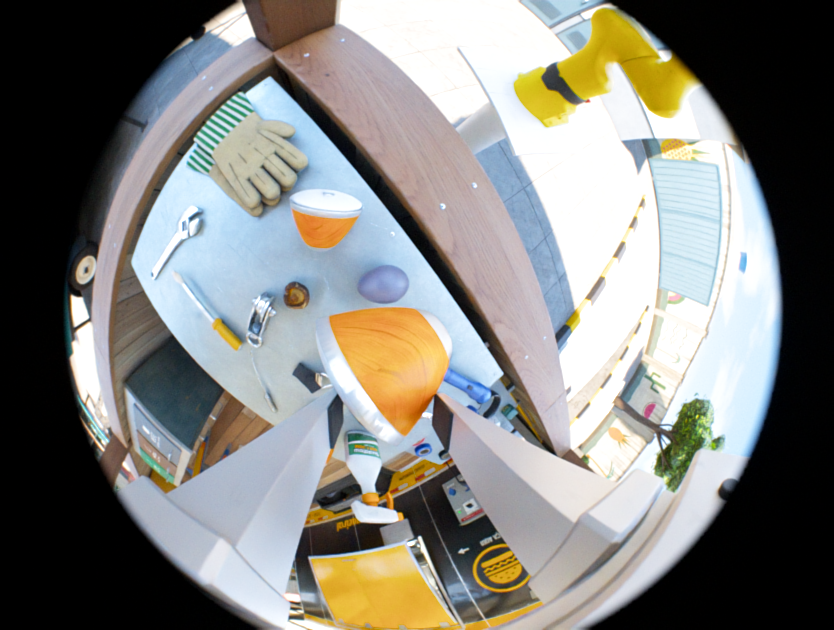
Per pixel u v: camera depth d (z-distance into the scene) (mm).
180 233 166
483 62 227
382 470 1990
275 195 213
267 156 184
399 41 640
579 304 2130
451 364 438
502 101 282
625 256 2713
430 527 1313
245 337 281
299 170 220
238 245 234
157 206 121
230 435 1236
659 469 2030
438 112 243
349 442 379
